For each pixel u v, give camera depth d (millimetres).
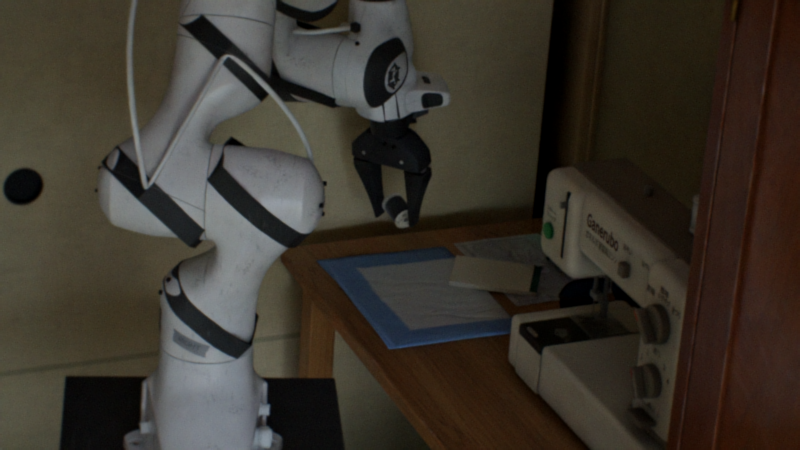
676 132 3246
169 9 3146
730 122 2156
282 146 3308
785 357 2121
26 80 3105
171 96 2523
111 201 2506
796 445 2120
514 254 3300
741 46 2122
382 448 3610
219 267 2532
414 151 3127
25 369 3293
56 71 3117
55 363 3309
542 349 2879
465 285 3182
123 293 3305
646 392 2644
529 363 2913
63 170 3184
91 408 2746
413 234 3344
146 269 3304
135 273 3299
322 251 3269
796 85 2052
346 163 3363
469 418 2850
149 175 2495
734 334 2204
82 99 3150
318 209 2523
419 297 3148
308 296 3273
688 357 2281
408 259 3255
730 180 2168
